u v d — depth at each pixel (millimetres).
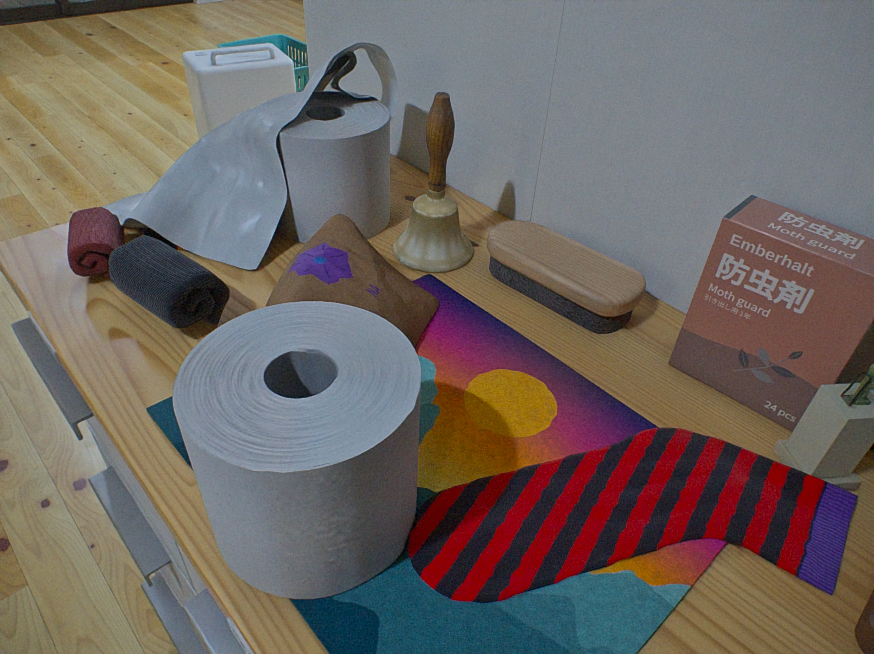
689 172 523
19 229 2090
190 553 371
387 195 653
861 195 436
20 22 3916
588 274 548
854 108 418
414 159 788
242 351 334
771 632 351
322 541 315
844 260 396
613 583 365
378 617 343
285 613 345
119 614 1127
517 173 668
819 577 376
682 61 490
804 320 426
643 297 595
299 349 338
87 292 557
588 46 545
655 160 542
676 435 454
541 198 657
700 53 478
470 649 332
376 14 732
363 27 759
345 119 601
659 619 350
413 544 372
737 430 468
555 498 406
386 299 495
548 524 391
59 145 2600
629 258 604
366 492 307
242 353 333
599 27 531
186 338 516
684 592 363
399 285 518
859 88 412
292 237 640
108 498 708
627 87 534
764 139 469
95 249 544
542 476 419
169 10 4334
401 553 373
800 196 466
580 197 618
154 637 1099
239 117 611
